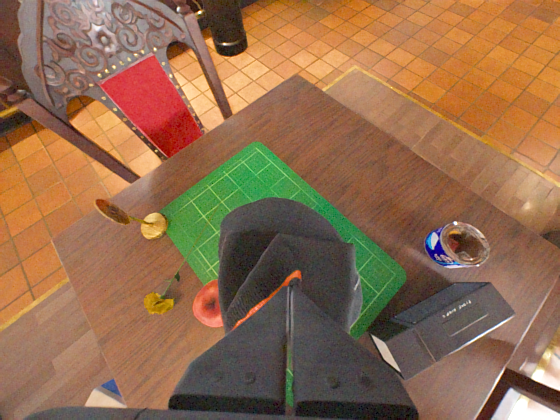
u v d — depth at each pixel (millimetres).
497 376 304
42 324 1041
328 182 441
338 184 438
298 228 175
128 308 361
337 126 499
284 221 178
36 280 1128
